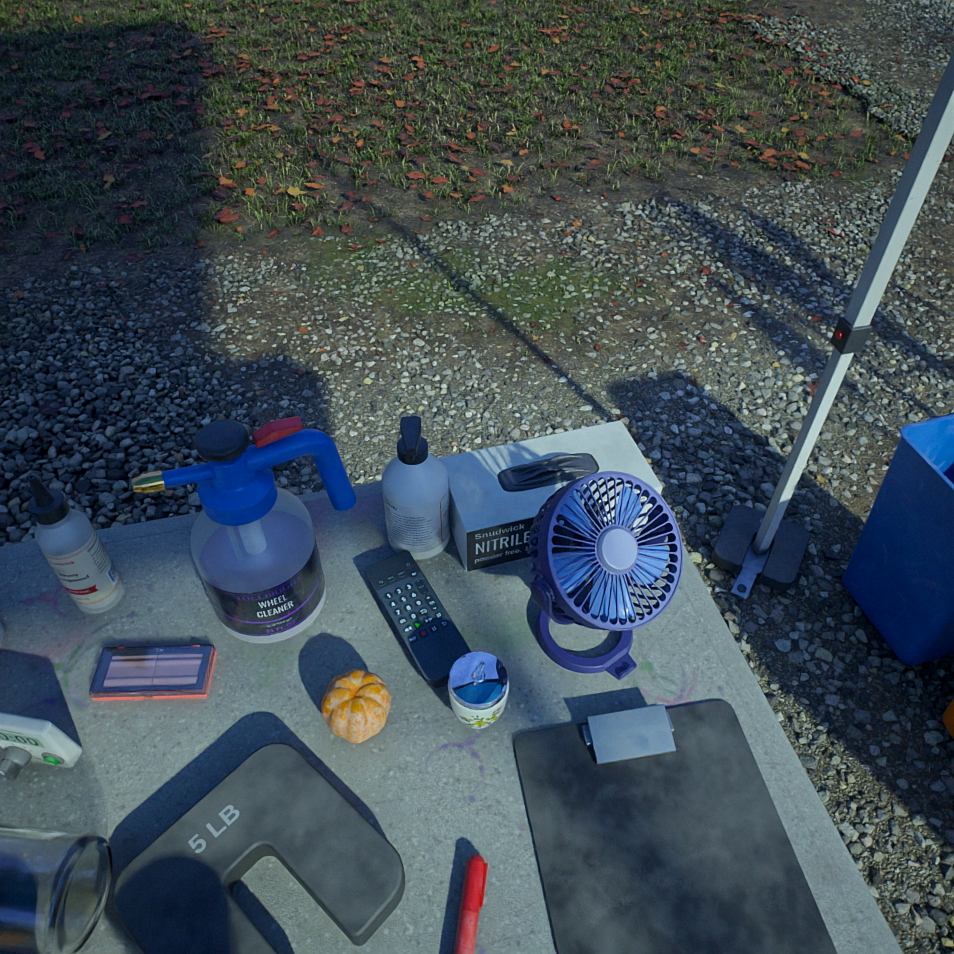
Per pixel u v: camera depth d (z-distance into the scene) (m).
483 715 0.754
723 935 0.669
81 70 4.039
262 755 0.742
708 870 0.704
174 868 0.674
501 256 2.792
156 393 2.300
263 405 2.246
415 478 0.861
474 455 0.960
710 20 4.644
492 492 0.919
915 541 1.548
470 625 0.882
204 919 0.647
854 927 0.677
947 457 1.628
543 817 0.735
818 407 1.539
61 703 0.814
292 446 0.750
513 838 0.725
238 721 0.802
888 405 2.266
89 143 3.478
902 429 1.515
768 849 0.717
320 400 2.263
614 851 0.715
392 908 0.672
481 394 2.286
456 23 4.562
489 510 0.900
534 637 0.872
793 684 1.658
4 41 4.303
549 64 4.162
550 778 0.760
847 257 2.813
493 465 0.949
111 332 2.483
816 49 4.251
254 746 0.784
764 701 0.823
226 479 0.732
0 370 2.357
